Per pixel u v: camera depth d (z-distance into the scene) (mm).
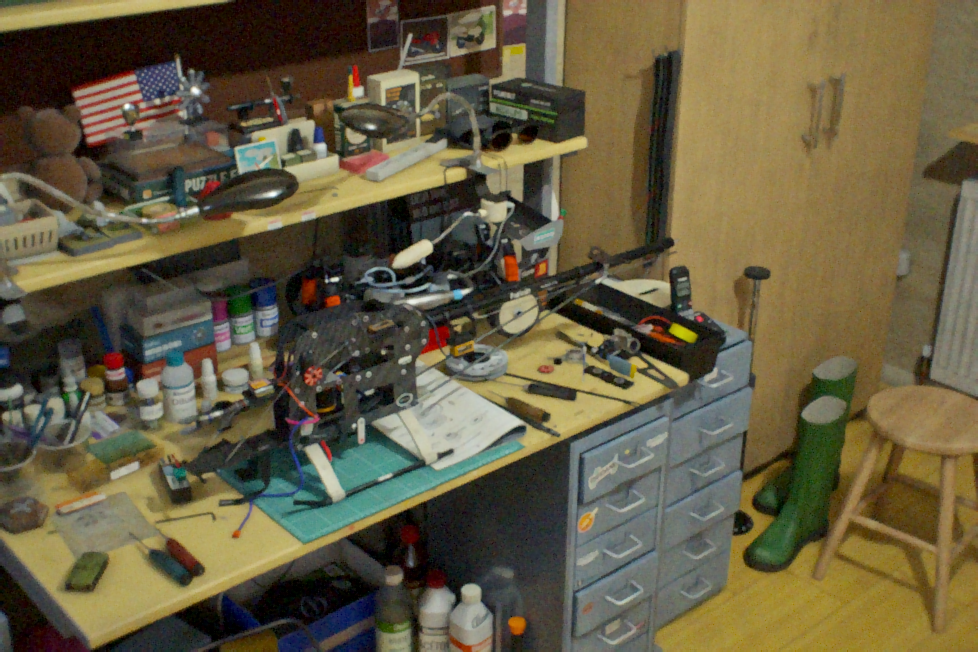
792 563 3115
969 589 3020
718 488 2788
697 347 2458
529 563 2474
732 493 2834
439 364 2441
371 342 2021
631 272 2961
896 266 3557
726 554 2924
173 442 2160
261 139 2152
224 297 2412
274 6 2391
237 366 2416
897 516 3309
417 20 2622
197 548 1875
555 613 2452
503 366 2386
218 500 1995
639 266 2935
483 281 2567
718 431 2640
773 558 3067
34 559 1846
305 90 2498
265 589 2819
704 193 2861
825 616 2924
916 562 3121
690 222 2862
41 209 1907
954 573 3079
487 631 2597
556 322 2623
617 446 2346
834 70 3046
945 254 3722
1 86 2099
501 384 2366
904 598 2988
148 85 2129
